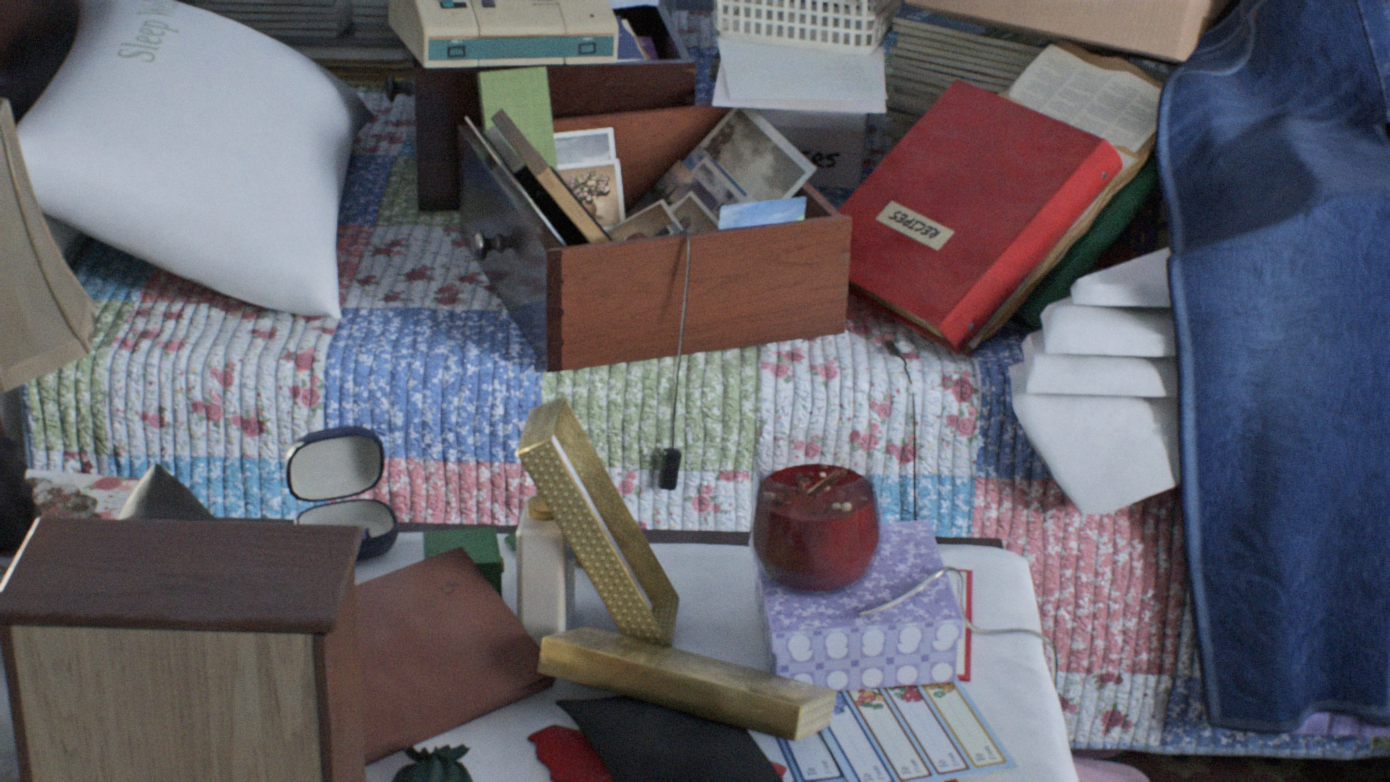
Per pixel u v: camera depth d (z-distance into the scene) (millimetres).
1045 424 2467
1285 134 2531
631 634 1610
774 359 2554
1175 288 2405
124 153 2520
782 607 1585
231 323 2613
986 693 1594
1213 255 2397
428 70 2832
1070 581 2583
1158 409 2471
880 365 2545
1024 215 2565
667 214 2798
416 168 2906
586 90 2877
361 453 1766
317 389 2526
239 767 1334
